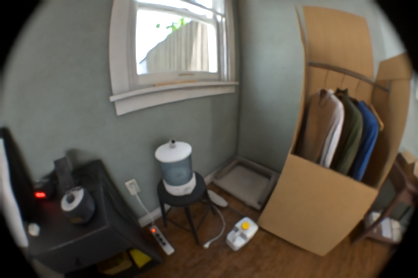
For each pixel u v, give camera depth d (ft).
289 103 2.867
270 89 3.123
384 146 0.530
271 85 3.053
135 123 1.932
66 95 0.912
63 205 0.477
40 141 0.663
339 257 0.854
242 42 3.053
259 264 1.618
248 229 1.863
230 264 1.730
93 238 0.551
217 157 4.074
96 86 1.249
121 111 1.652
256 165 4.197
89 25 0.695
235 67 3.339
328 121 1.314
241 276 1.437
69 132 1.092
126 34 1.191
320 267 0.956
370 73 0.749
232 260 1.812
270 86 3.087
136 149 2.078
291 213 1.608
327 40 1.288
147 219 2.610
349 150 0.937
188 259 1.861
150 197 2.591
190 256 1.930
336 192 1.063
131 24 1.234
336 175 1.083
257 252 1.896
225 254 1.961
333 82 1.634
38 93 0.480
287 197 1.668
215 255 1.954
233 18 2.559
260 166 4.241
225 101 3.492
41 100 0.563
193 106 2.744
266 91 3.235
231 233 2.098
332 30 1.039
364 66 0.821
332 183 1.125
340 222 0.917
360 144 0.890
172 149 1.706
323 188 1.229
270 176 3.722
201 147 3.362
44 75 0.476
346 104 1.050
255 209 3.002
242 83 3.697
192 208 3.167
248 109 3.906
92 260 0.493
